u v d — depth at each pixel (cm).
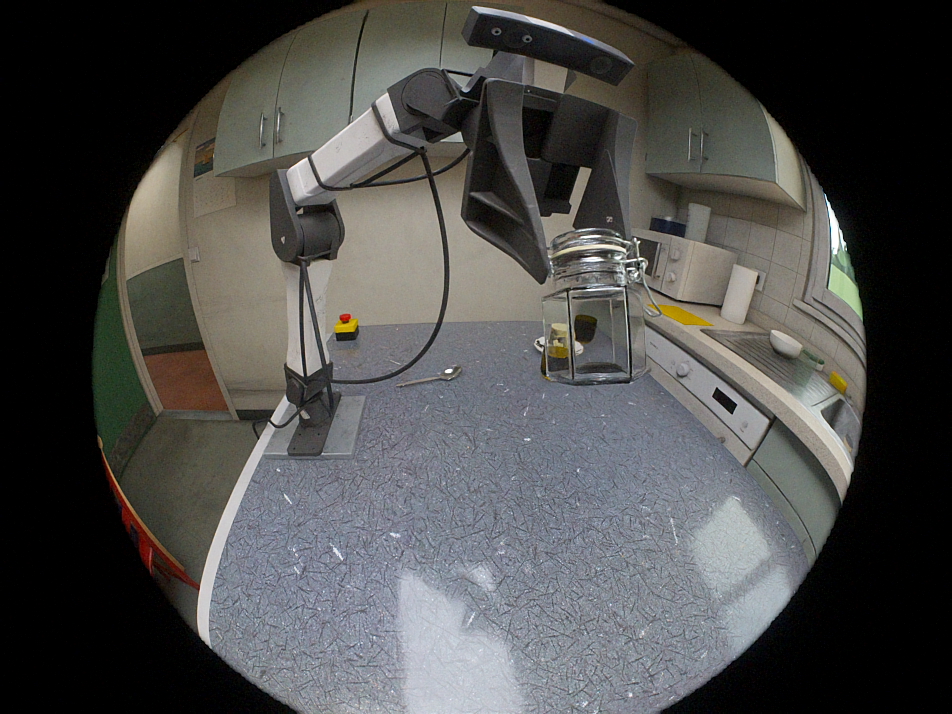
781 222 72.8
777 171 49.2
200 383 193.4
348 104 72.8
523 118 16.2
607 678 20.7
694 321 87.6
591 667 22.5
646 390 75.7
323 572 32.1
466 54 68.7
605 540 38.6
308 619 25.7
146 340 222.0
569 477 49.9
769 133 41.8
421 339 97.5
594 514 42.9
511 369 82.7
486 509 44.0
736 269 87.3
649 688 17.5
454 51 67.5
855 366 42.8
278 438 51.4
